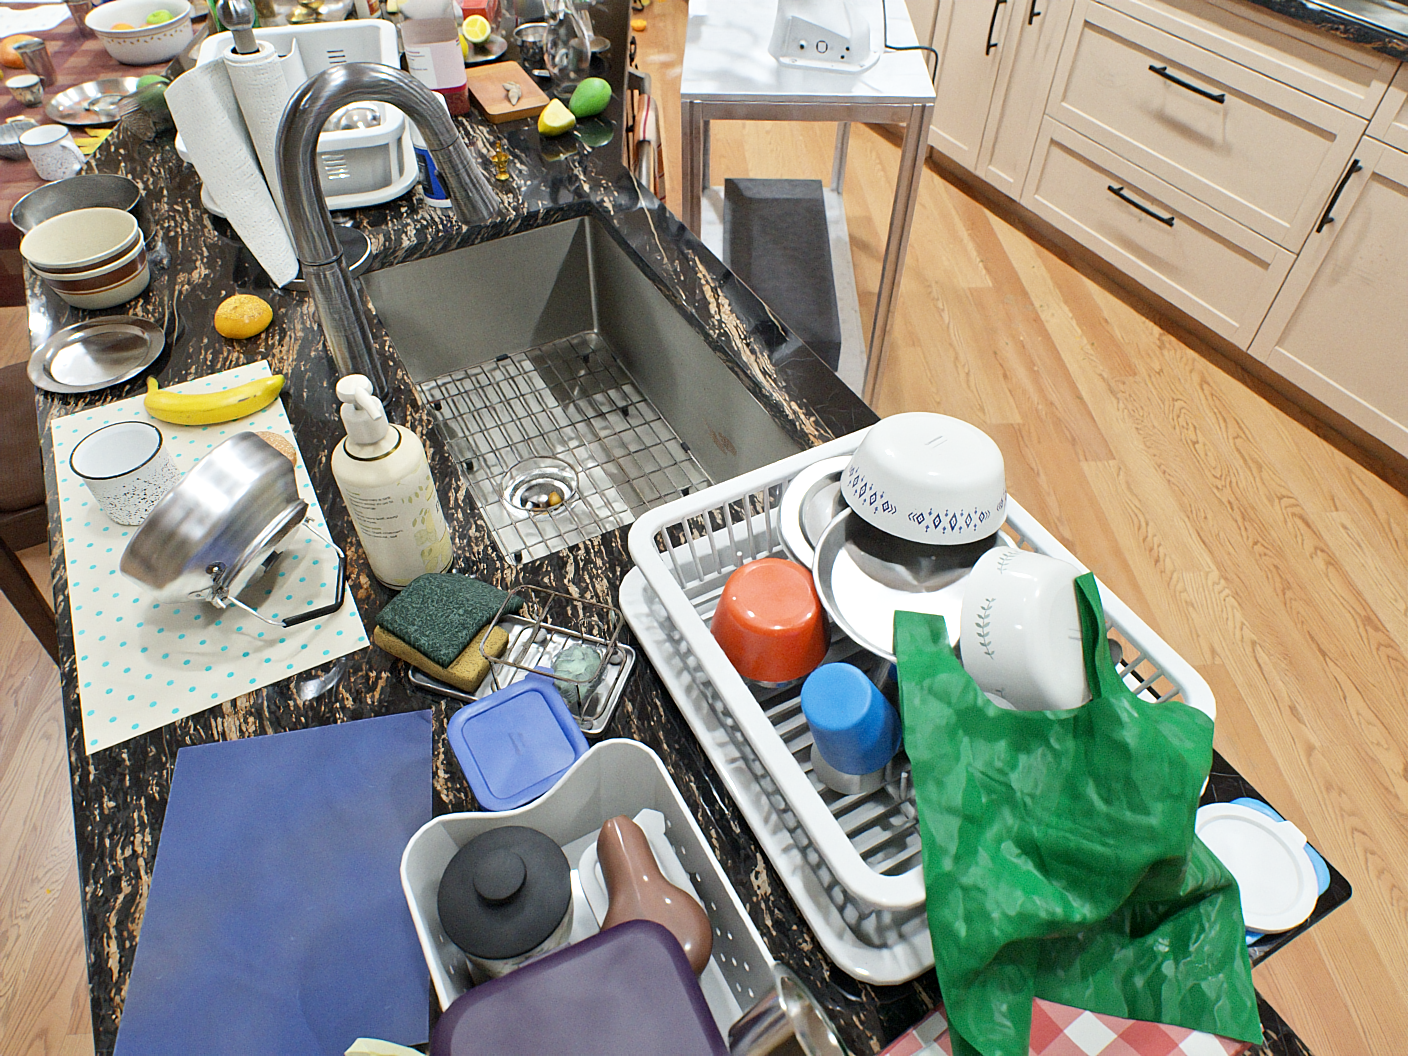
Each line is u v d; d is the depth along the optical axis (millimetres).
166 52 2242
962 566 828
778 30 1827
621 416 1545
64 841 1732
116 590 965
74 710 870
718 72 1814
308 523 988
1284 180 2306
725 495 887
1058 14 2705
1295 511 2306
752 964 644
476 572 983
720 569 932
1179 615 2090
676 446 1495
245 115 1199
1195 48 2379
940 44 3160
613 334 1640
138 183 1543
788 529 855
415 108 963
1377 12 2059
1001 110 3028
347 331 1071
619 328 1601
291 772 826
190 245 1414
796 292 2501
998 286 2967
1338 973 1581
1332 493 2349
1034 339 2779
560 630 908
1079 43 2687
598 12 2065
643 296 1451
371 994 704
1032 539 851
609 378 1611
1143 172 2640
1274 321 2449
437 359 1577
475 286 1522
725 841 786
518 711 791
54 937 1616
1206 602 2114
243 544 860
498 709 792
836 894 752
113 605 951
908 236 1961
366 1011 696
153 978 711
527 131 1673
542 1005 535
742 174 3460
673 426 1519
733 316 1294
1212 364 2700
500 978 547
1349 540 2242
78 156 1851
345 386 809
